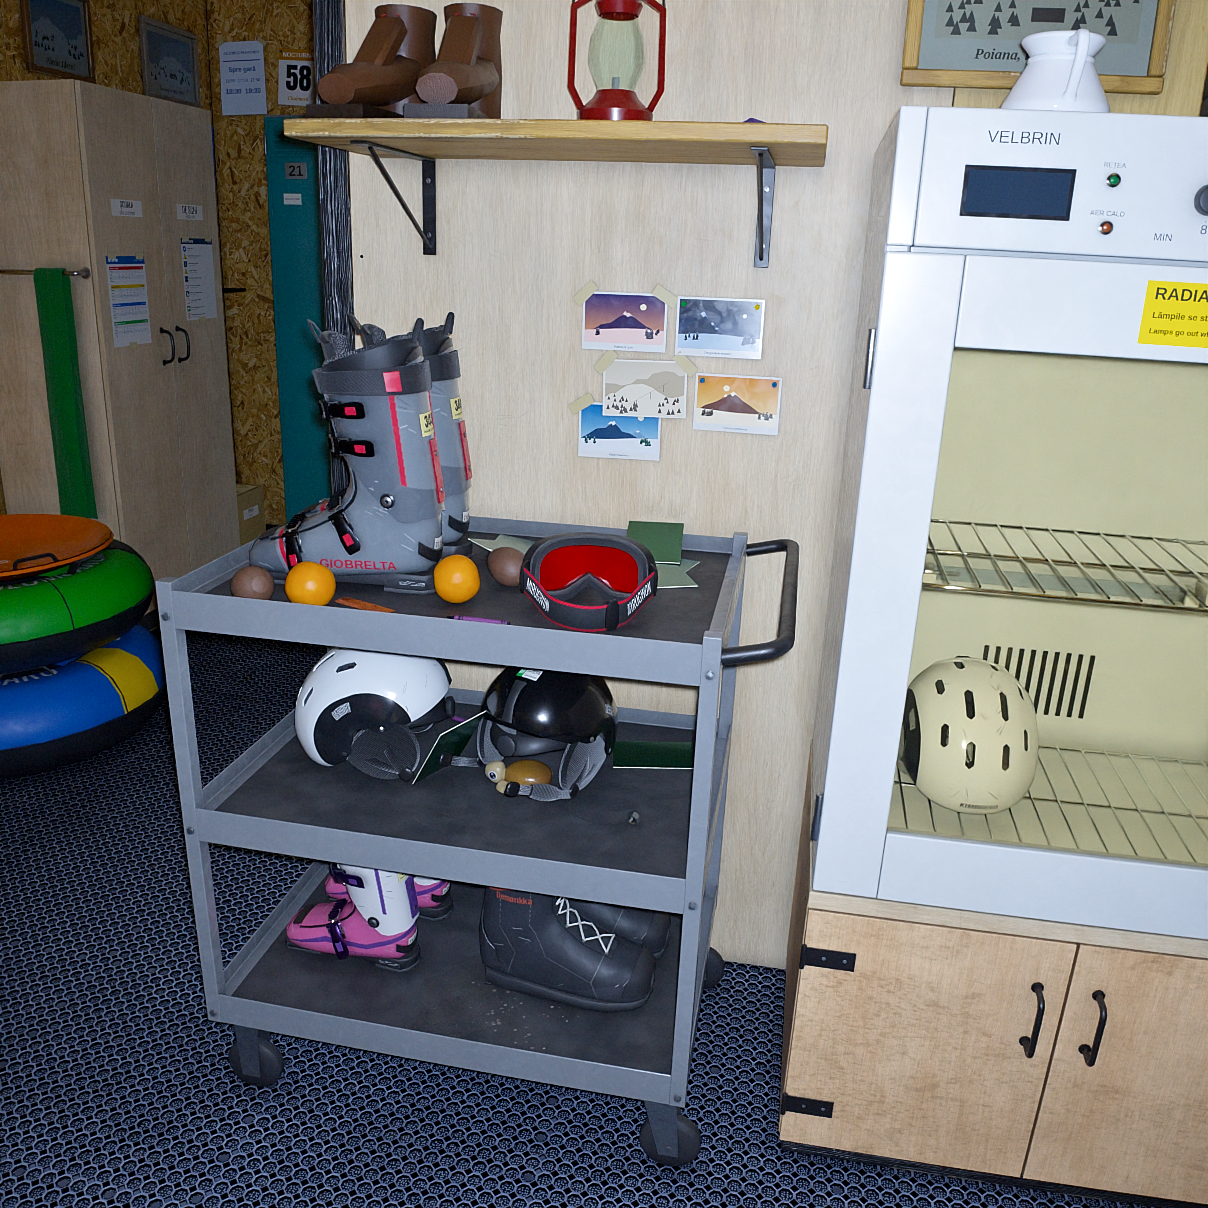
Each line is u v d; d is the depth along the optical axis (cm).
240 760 170.1
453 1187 158.4
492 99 156.1
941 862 138.4
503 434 186.6
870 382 121.1
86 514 331.1
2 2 318.7
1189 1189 147.8
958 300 116.4
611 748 172.7
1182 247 110.1
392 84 147.4
